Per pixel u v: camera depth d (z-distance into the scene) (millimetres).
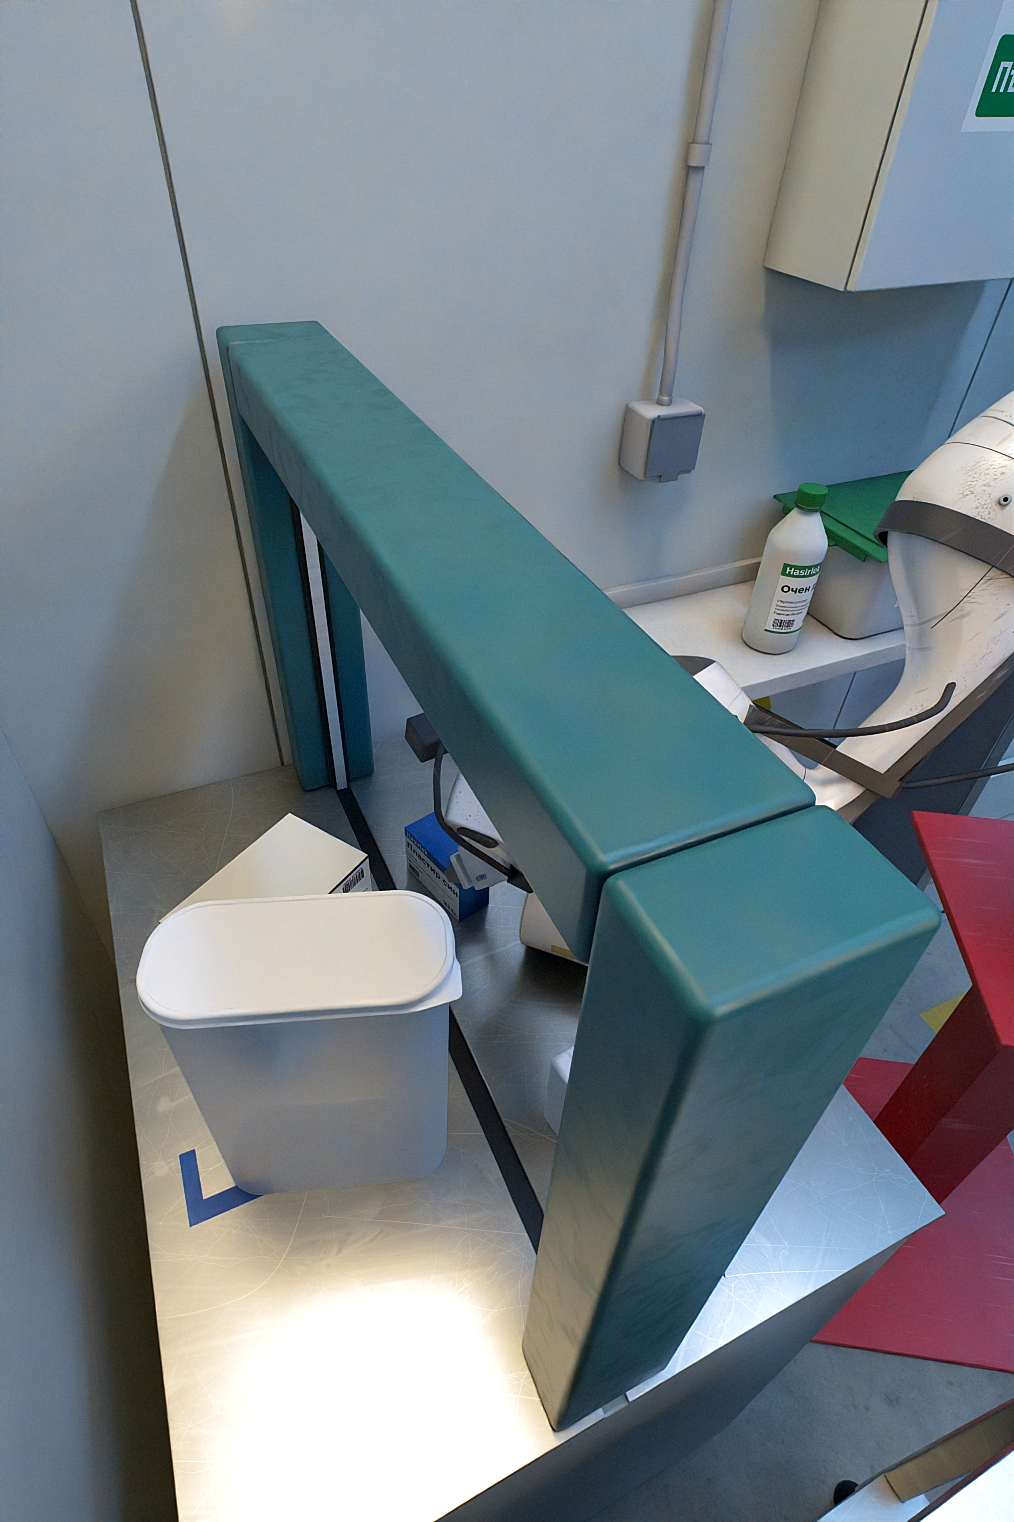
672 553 1088
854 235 776
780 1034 239
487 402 851
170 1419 535
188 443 755
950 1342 1256
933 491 501
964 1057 1118
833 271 806
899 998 1723
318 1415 538
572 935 278
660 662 332
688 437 914
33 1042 662
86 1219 679
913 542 514
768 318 930
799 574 947
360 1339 570
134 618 835
